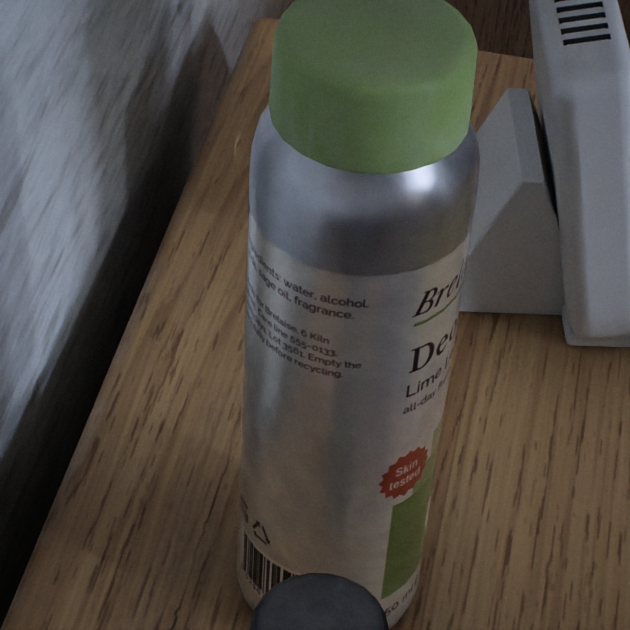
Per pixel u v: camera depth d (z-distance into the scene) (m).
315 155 0.309
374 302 0.325
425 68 0.301
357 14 0.312
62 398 0.501
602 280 0.462
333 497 0.365
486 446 0.456
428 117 0.302
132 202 0.546
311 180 0.312
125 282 0.556
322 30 0.307
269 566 0.390
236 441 0.452
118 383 0.466
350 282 0.322
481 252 0.477
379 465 0.359
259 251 0.332
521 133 0.475
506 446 0.456
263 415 0.359
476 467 0.450
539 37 0.450
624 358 0.483
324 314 0.329
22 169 0.421
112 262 0.533
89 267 0.505
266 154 0.319
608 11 0.441
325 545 0.376
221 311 0.489
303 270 0.324
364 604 0.294
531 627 0.413
